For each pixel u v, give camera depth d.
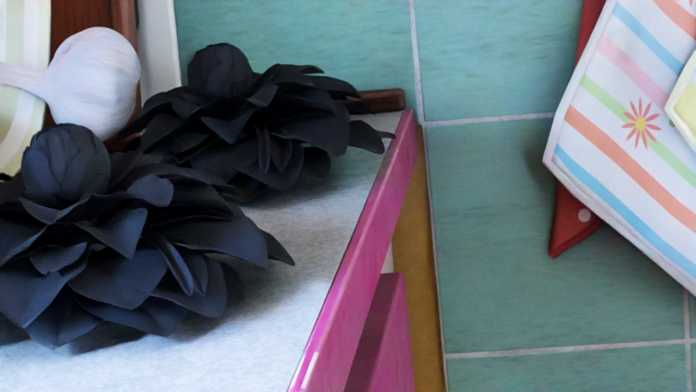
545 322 0.935
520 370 0.944
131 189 0.542
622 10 0.843
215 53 0.732
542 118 0.904
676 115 0.847
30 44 0.751
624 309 0.927
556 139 0.859
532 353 0.941
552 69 0.896
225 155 0.709
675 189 0.874
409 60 0.904
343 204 0.681
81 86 0.723
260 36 0.910
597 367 0.938
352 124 0.743
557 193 0.908
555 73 0.896
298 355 0.482
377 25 0.901
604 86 0.853
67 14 0.852
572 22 0.887
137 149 0.732
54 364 0.497
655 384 0.937
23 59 0.752
